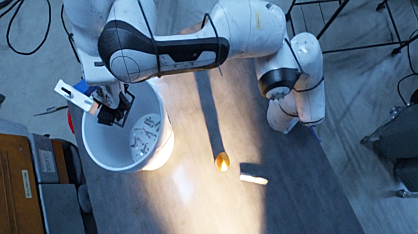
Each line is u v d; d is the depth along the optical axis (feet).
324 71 6.479
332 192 3.309
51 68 6.054
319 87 2.110
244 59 3.806
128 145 3.288
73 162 5.075
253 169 3.334
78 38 1.230
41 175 3.818
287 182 3.312
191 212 3.134
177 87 3.609
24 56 6.102
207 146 3.387
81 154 3.258
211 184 3.246
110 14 1.108
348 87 6.386
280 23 1.361
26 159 3.628
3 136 3.337
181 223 3.091
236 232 3.098
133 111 3.133
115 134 2.868
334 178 3.364
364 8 7.149
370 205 5.566
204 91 3.616
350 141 5.971
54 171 4.187
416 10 7.241
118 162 2.572
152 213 3.104
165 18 6.656
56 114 5.736
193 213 3.132
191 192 3.203
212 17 1.243
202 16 6.743
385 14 7.132
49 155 4.203
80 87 1.404
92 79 1.266
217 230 3.092
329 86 6.362
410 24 7.082
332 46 6.714
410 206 5.612
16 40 6.213
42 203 3.642
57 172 4.289
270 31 1.344
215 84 3.658
